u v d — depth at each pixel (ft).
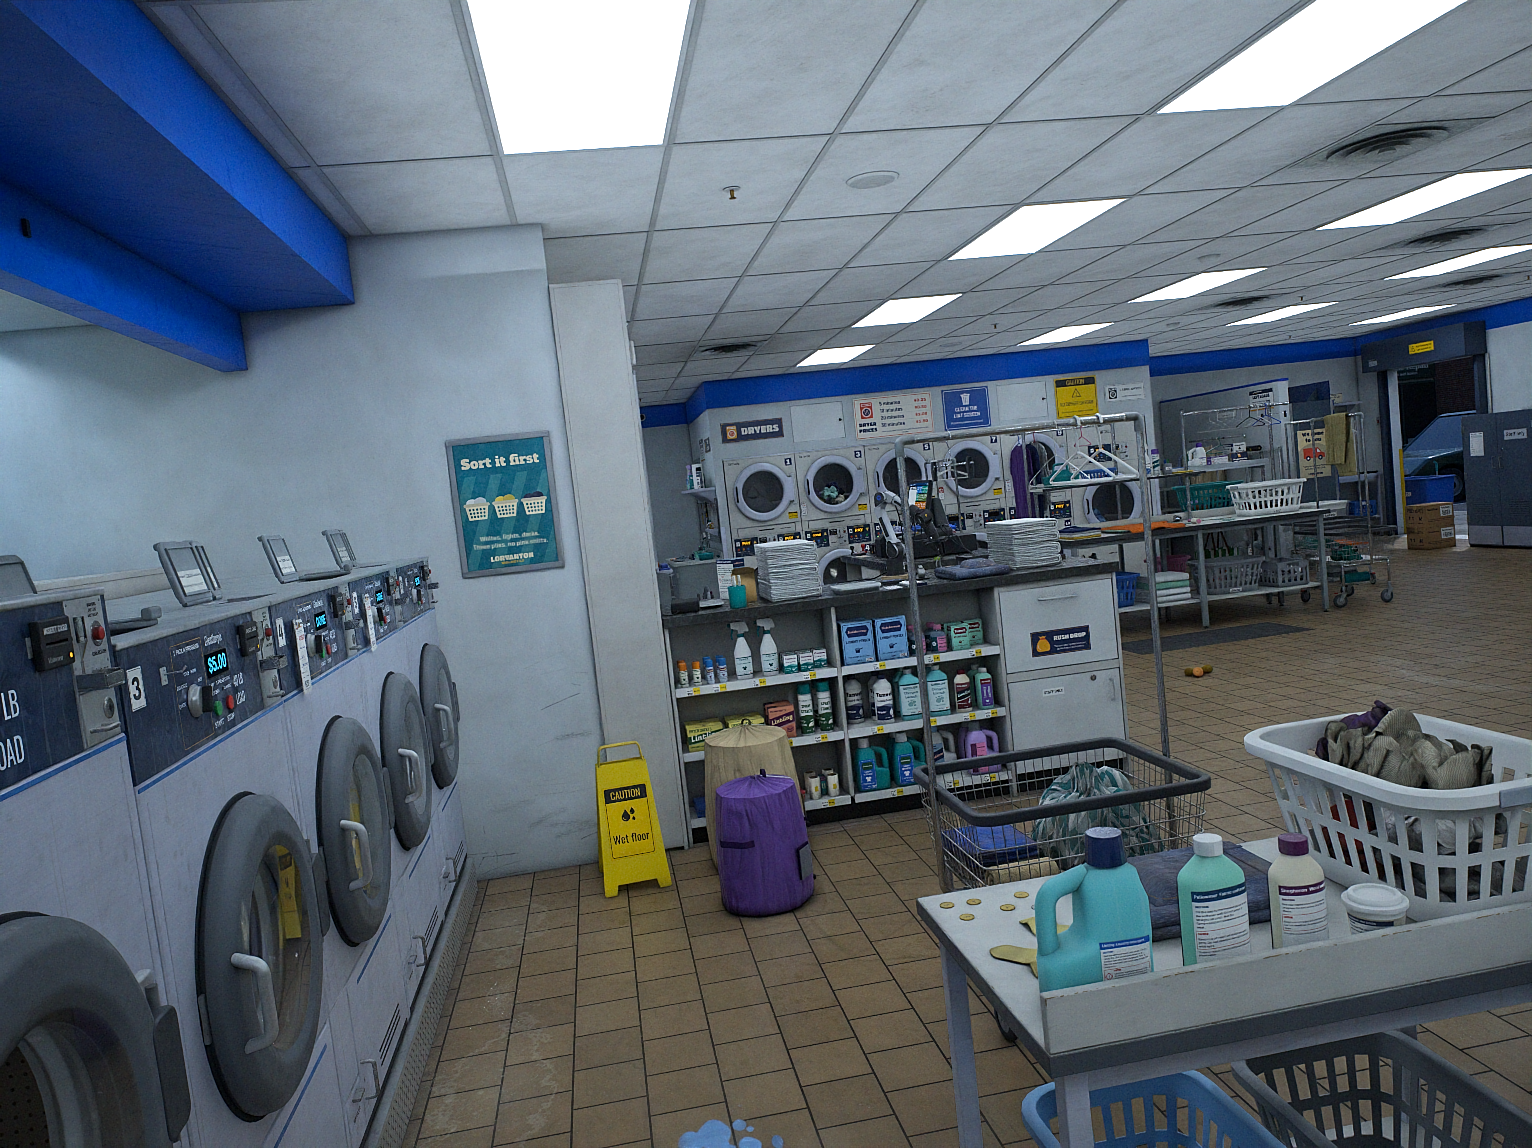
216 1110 5.698
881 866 14.680
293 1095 6.895
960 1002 6.552
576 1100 9.686
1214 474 44.895
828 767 17.370
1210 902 5.023
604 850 14.751
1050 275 24.710
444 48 9.508
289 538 15.258
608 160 13.064
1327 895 6.068
